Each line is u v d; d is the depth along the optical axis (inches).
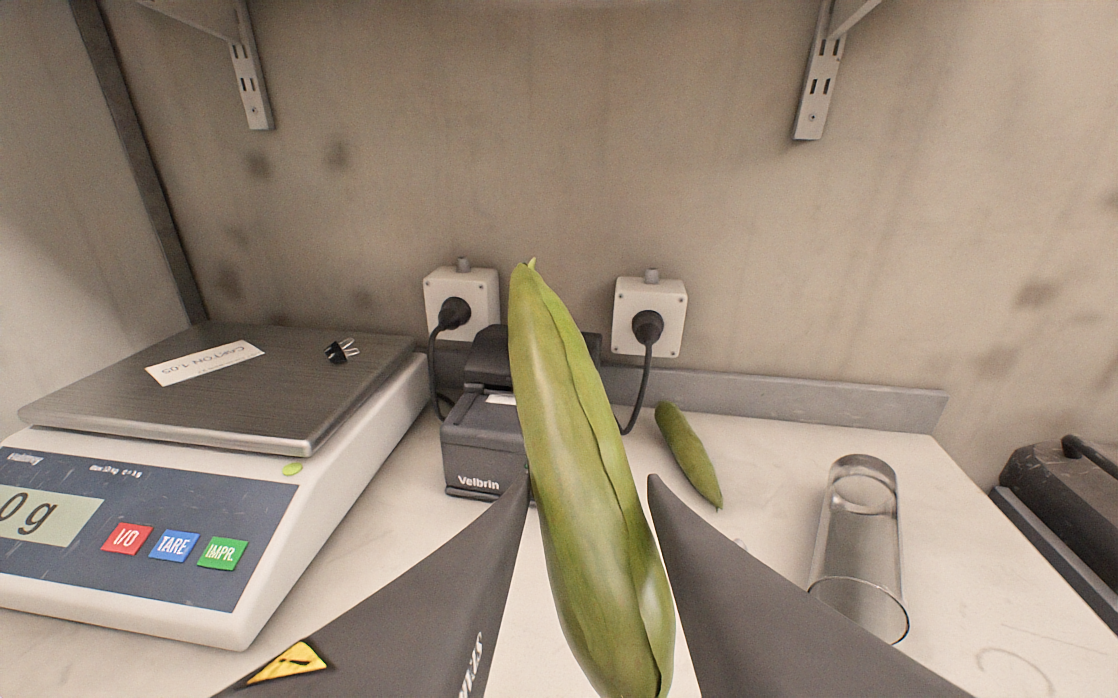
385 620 3.02
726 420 25.12
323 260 25.82
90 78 21.39
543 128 21.05
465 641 3.00
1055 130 18.20
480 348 20.78
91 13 21.10
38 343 20.33
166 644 14.25
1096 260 19.96
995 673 13.77
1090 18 16.62
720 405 25.28
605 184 21.71
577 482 5.69
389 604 3.21
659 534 5.16
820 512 19.32
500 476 18.57
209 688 13.17
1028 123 18.23
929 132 18.86
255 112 22.21
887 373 23.64
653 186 21.42
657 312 22.08
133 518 15.27
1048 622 15.19
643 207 21.90
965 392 23.45
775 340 23.79
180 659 13.86
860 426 24.52
